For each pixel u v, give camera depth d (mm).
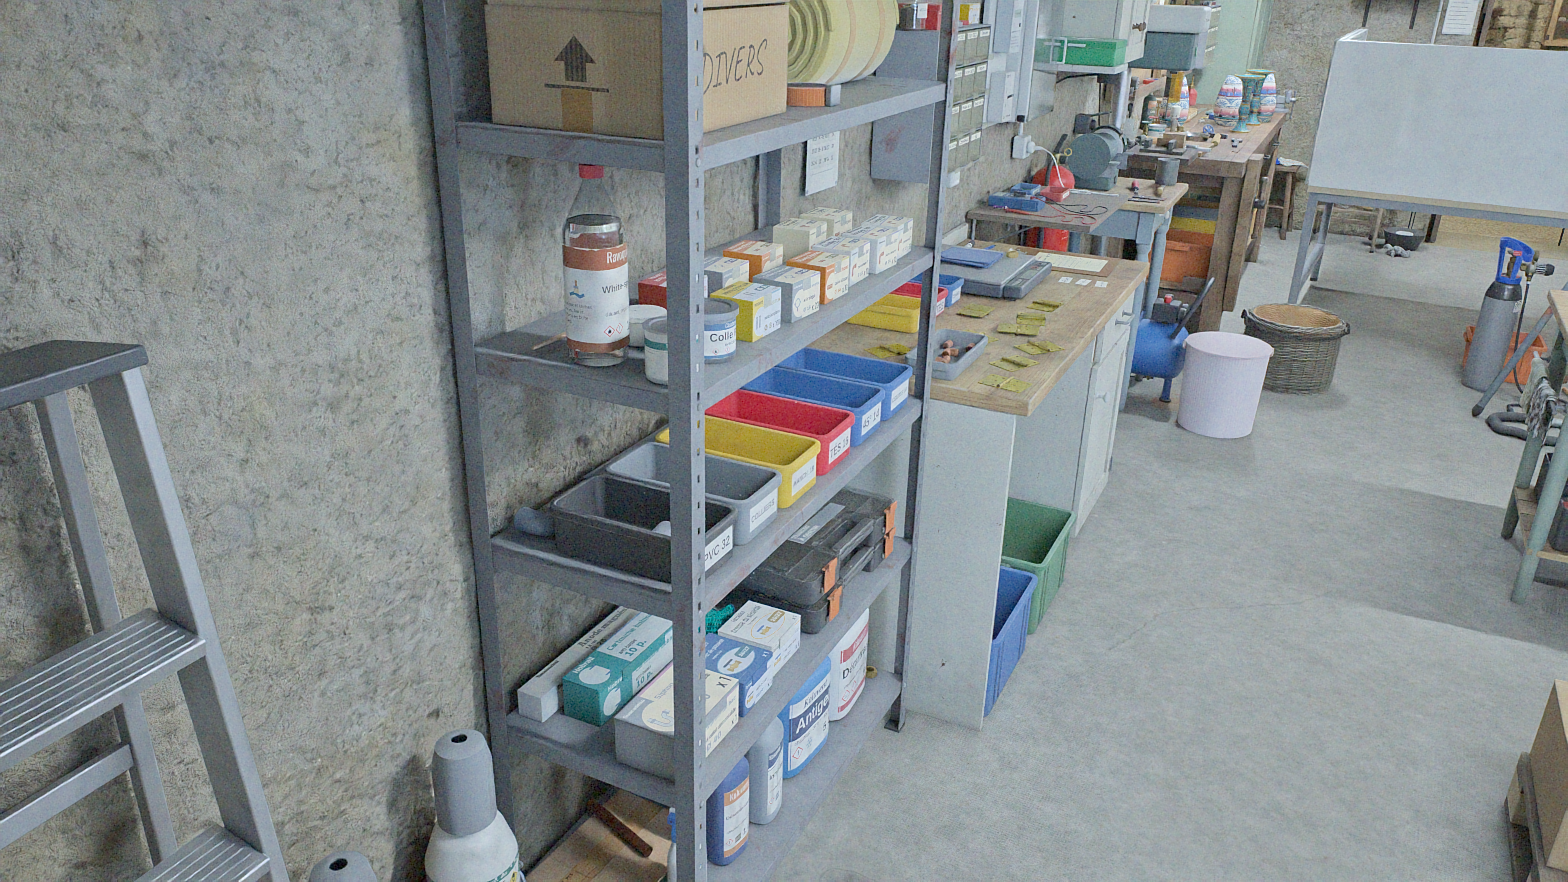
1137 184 4588
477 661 1881
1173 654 3080
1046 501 3448
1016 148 4088
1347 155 5385
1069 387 3294
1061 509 3370
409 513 1670
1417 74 5144
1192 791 2576
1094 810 2512
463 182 1634
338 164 1436
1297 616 3271
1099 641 3130
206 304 1303
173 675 1359
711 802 2094
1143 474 4144
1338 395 4939
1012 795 2551
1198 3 6966
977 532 2574
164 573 1160
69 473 1147
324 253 1436
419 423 1654
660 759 1811
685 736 1731
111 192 1186
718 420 2093
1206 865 2367
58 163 1128
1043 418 3362
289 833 1583
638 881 2099
